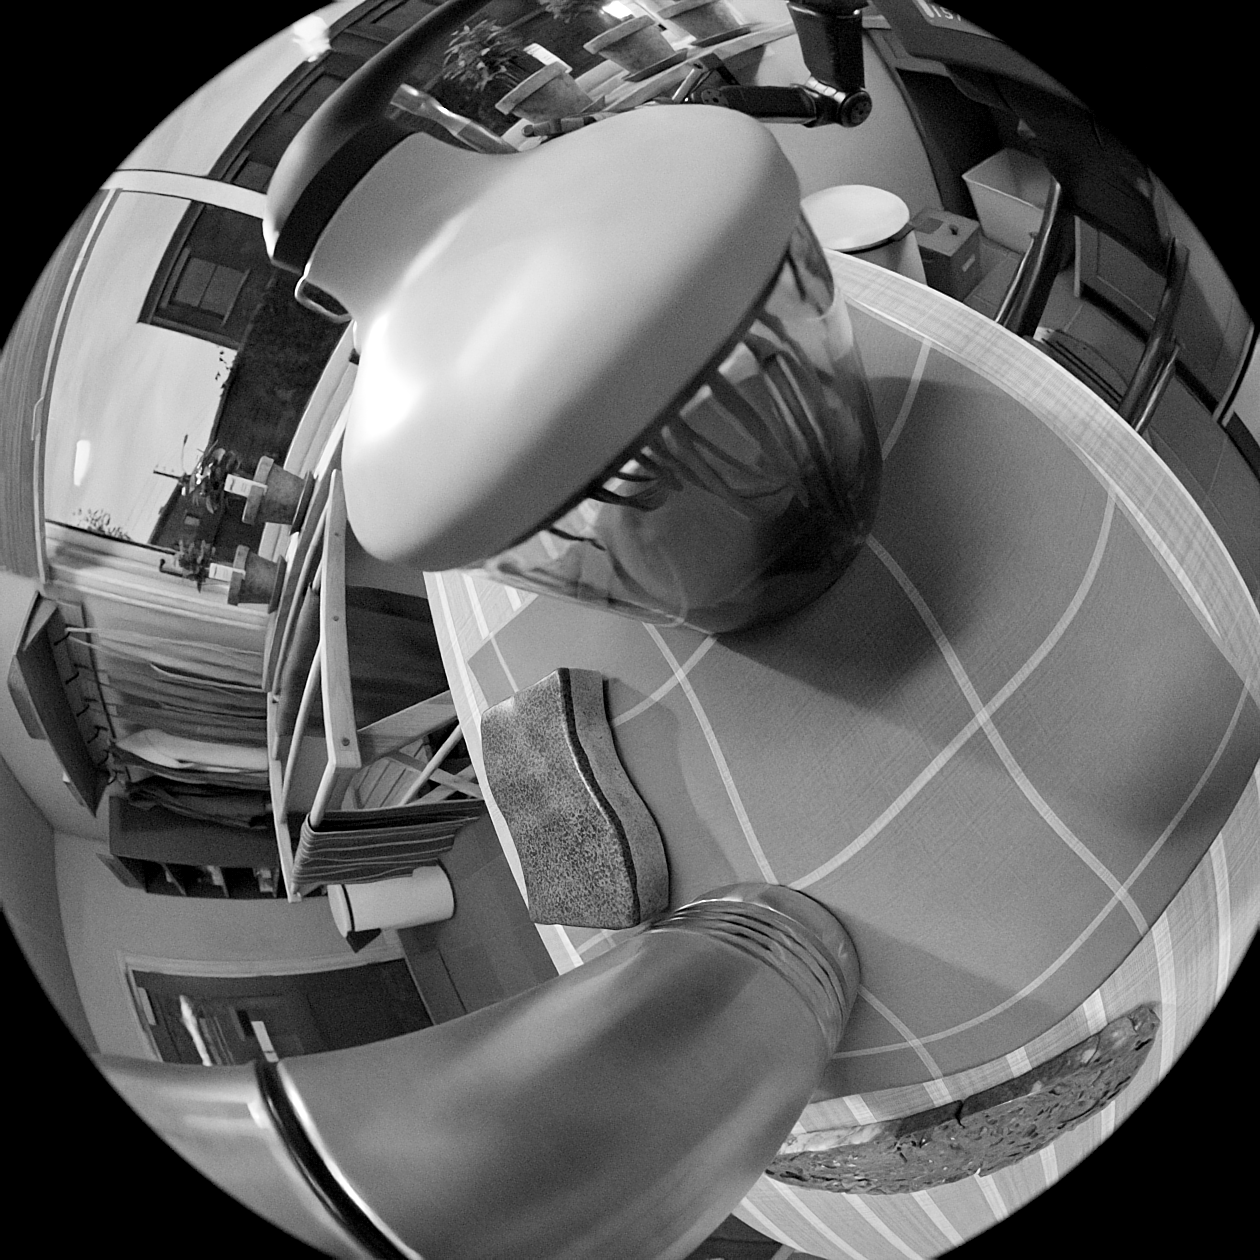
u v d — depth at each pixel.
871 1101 0.078
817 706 0.137
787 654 0.147
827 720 0.134
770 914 0.107
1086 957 0.051
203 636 0.785
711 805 0.154
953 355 0.114
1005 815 0.090
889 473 0.130
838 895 0.118
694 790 0.159
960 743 0.105
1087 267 0.347
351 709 0.345
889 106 0.350
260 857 1.322
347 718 0.336
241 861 1.226
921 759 0.112
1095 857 0.064
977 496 0.108
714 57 0.128
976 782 0.099
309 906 1.862
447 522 0.055
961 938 0.087
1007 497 0.102
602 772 0.167
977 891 0.089
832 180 0.594
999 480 0.104
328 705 0.328
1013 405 0.099
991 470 0.106
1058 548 0.090
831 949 0.097
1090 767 0.074
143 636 0.609
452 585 0.305
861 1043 0.093
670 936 0.097
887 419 0.131
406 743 0.393
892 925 0.103
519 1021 0.058
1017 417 0.098
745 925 0.101
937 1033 0.077
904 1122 0.062
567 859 0.159
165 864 0.906
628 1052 0.051
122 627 0.569
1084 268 0.361
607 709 0.193
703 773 0.158
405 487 0.054
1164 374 0.177
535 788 0.176
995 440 0.105
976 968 0.079
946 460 0.116
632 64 0.239
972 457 0.110
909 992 0.091
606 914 0.143
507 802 0.186
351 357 0.381
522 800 0.180
